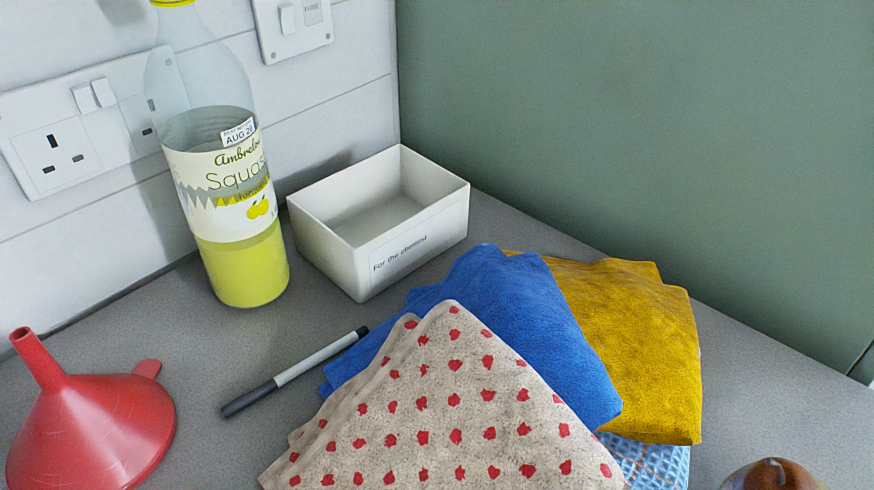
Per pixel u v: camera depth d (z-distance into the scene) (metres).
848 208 0.444
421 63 0.680
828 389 0.479
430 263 0.590
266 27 0.532
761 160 0.470
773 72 0.433
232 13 0.510
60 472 0.385
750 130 0.465
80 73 0.432
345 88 0.653
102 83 0.444
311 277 0.572
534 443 0.342
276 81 0.578
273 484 0.404
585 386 0.375
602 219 0.612
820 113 0.425
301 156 0.649
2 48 0.395
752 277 0.527
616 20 0.495
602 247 0.631
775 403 0.468
